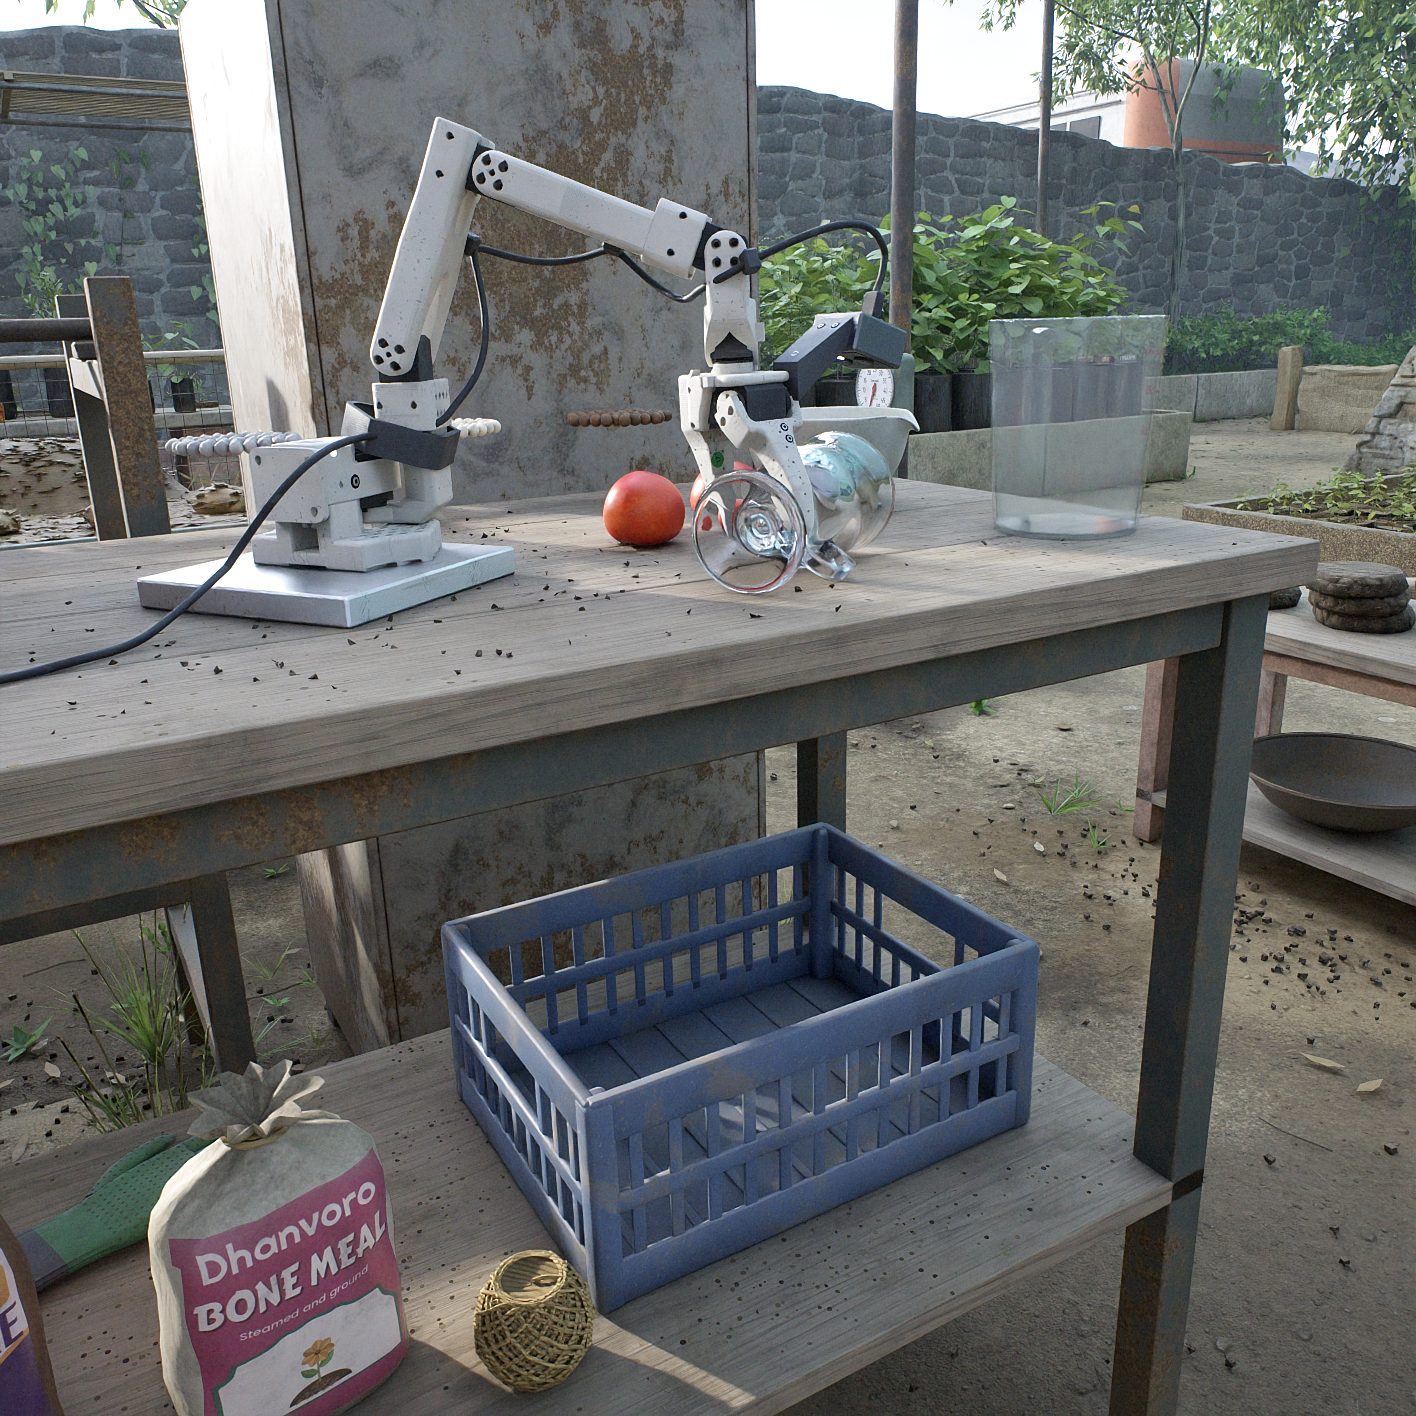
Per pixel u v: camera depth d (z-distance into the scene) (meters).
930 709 0.700
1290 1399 1.109
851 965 1.209
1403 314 13.553
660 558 0.807
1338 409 9.340
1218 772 0.844
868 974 1.185
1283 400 9.639
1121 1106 1.522
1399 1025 1.673
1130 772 2.623
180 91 5.048
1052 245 6.666
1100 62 11.362
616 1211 0.812
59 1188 0.972
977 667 0.710
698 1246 0.859
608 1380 0.781
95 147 7.037
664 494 0.828
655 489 0.826
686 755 0.622
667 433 1.332
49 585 0.775
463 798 0.565
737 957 1.296
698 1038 1.141
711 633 0.609
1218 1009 0.917
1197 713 0.846
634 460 1.320
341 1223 0.726
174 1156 0.990
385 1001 1.332
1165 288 11.609
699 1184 0.948
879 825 2.382
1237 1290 1.229
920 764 2.711
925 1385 1.135
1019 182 10.433
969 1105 0.973
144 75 7.068
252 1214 0.692
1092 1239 0.909
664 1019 1.169
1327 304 12.860
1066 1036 1.670
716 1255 0.870
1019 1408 1.108
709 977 1.184
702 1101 0.827
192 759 0.476
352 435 0.692
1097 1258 1.277
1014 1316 1.208
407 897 1.313
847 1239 0.895
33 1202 0.957
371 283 1.139
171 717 0.499
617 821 1.424
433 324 0.737
